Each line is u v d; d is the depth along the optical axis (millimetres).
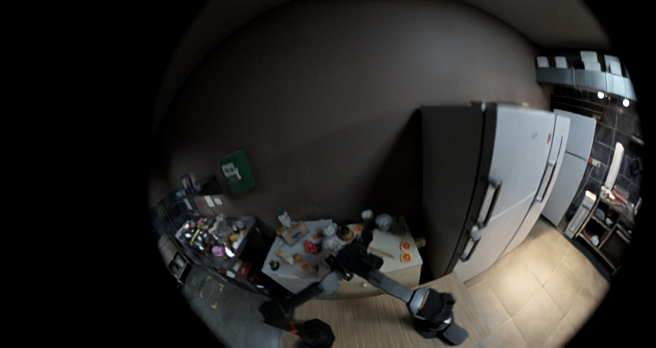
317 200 1093
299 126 847
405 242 778
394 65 831
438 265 1003
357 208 1205
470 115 476
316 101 815
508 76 1005
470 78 959
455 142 619
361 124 947
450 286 556
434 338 290
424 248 1391
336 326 354
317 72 739
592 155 685
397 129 1015
